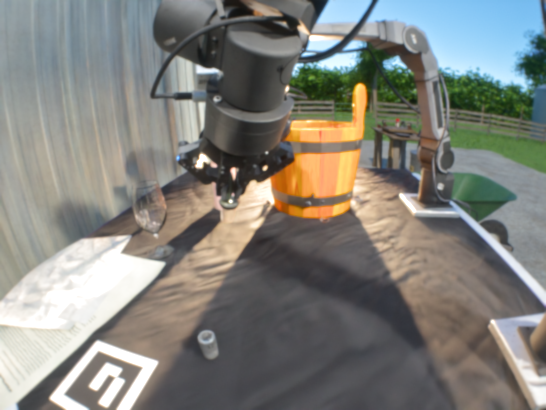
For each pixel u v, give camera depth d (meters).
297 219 0.596
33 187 0.520
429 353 0.246
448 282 0.353
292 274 0.410
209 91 0.196
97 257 0.468
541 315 0.233
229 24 0.146
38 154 0.527
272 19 0.150
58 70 0.540
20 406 0.172
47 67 0.502
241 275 0.413
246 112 0.194
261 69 0.159
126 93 0.851
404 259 0.423
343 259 0.439
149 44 0.932
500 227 1.584
